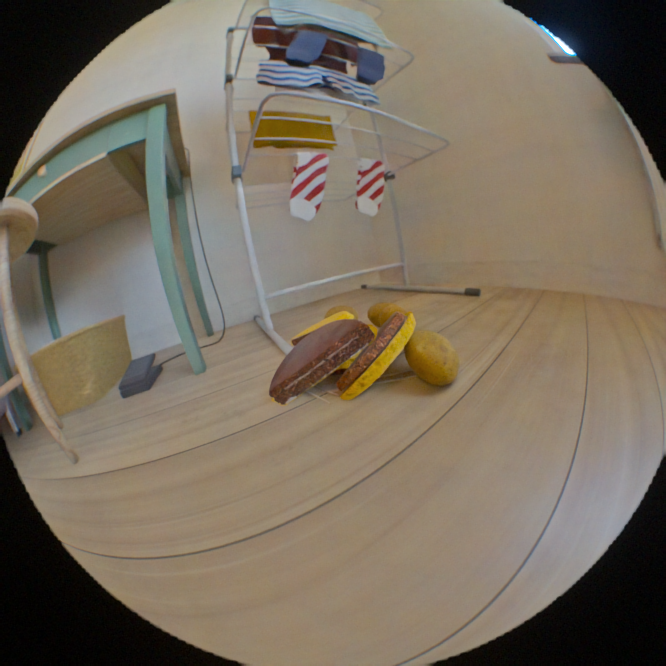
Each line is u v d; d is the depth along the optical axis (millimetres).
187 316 416
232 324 898
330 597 59
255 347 549
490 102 396
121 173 326
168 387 381
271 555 91
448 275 864
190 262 706
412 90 609
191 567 66
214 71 560
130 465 160
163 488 139
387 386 279
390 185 749
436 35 324
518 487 96
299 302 1049
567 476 76
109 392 377
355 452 183
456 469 136
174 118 330
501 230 602
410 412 220
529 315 372
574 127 200
